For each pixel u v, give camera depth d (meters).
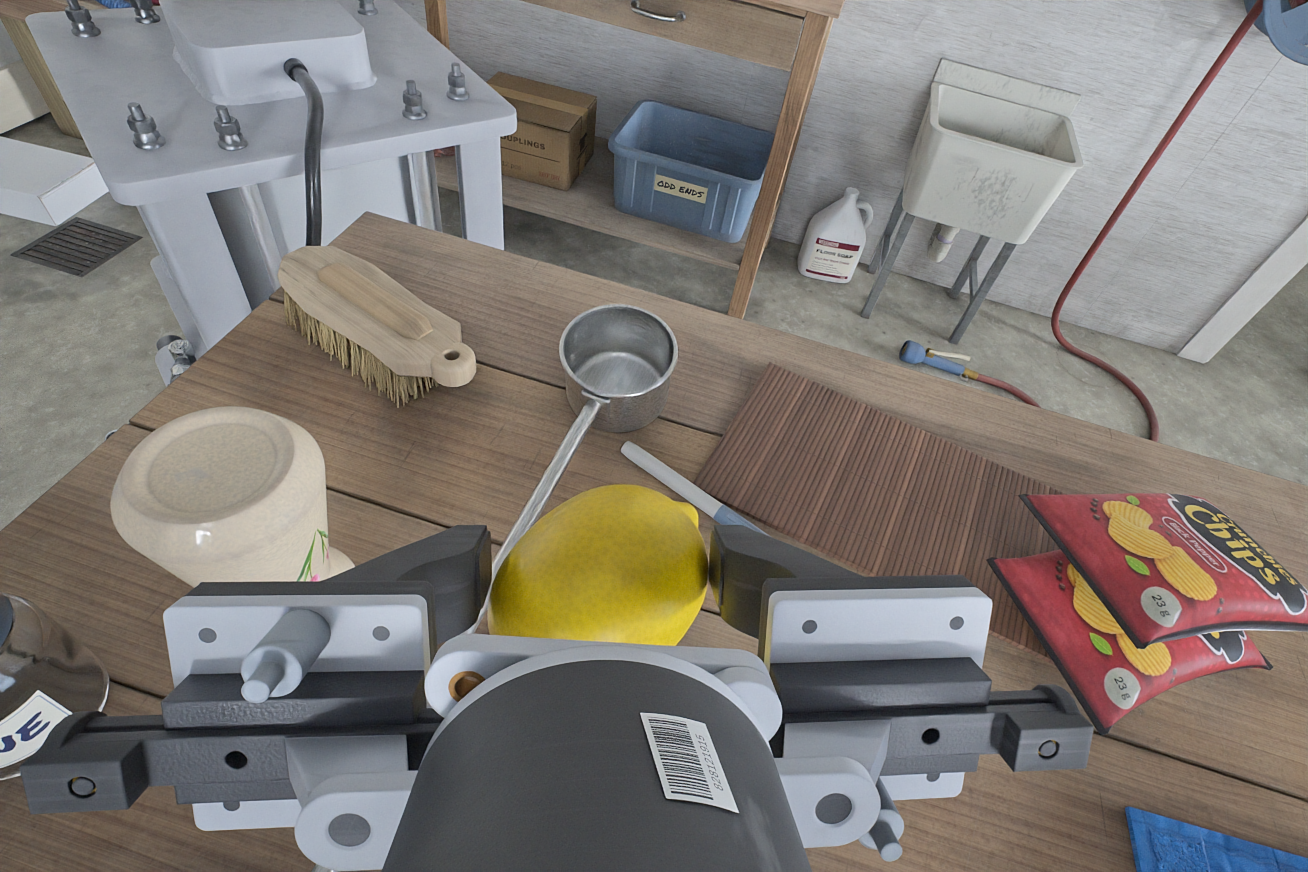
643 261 2.138
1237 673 0.479
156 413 0.486
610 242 2.177
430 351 0.494
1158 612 0.391
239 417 0.284
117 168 0.681
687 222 1.899
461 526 0.196
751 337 0.636
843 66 1.908
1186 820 0.407
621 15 1.484
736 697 0.106
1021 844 0.385
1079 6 1.678
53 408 1.479
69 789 0.108
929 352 1.964
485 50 2.135
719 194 1.807
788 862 0.077
